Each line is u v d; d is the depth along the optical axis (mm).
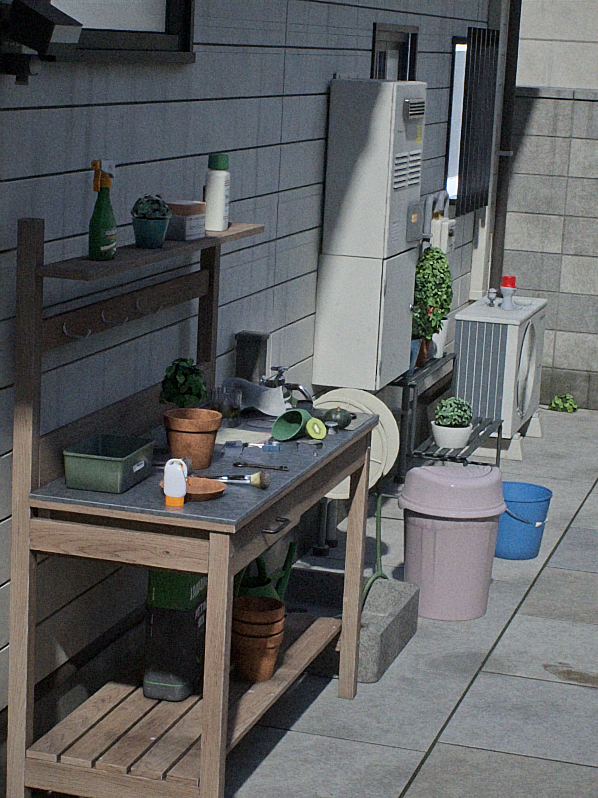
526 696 5216
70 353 4295
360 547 5026
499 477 5846
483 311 8221
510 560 6597
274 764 4633
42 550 3990
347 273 6252
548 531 7023
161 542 3903
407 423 7630
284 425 4674
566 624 5889
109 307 4341
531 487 6757
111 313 4357
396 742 4821
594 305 9366
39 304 3917
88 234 4033
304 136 5968
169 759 4078
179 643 4391
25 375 3928
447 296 7346
